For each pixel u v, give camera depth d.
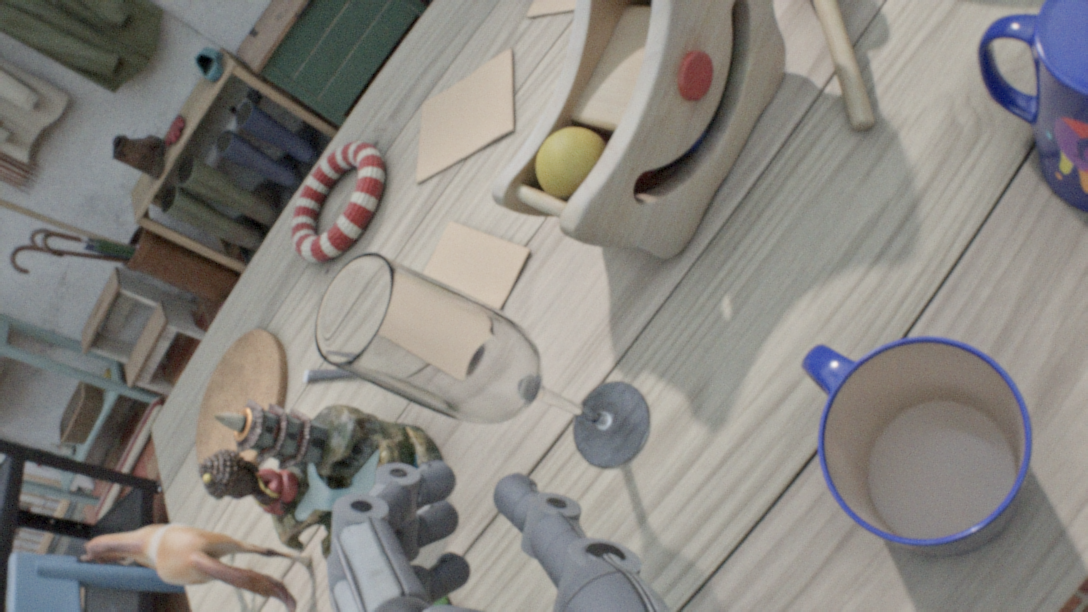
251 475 0.464
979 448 0.285
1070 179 0.280
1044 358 0.285
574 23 0.413
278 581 0.507
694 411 0.399
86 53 1.979
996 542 0.271
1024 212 0.313
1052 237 0.300
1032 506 0.267
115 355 2.597
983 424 0.288
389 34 2.397
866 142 0.387
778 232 0.406
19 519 2.173
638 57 0.398
